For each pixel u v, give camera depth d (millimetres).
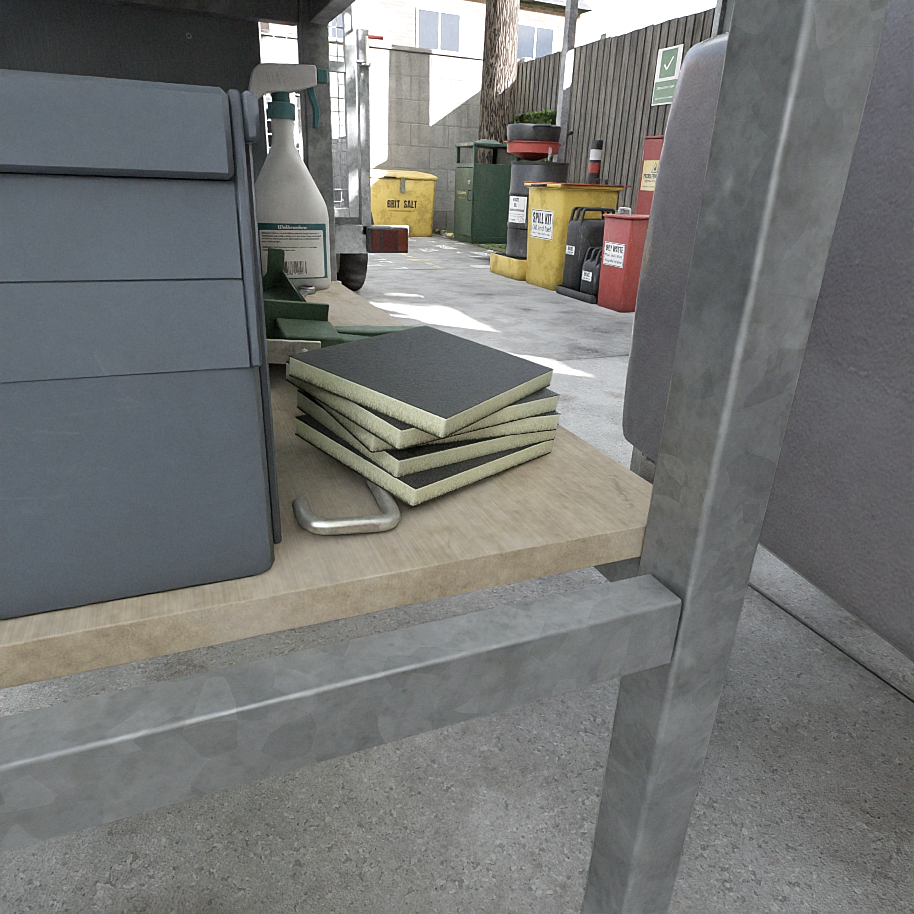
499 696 269
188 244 208
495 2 6390
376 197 6745
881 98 448
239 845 628
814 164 228
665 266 707
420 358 350
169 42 843
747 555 294
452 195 7729
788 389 265
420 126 7307
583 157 6444
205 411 230
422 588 278
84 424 217
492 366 361
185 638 245
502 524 310
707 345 261
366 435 308
